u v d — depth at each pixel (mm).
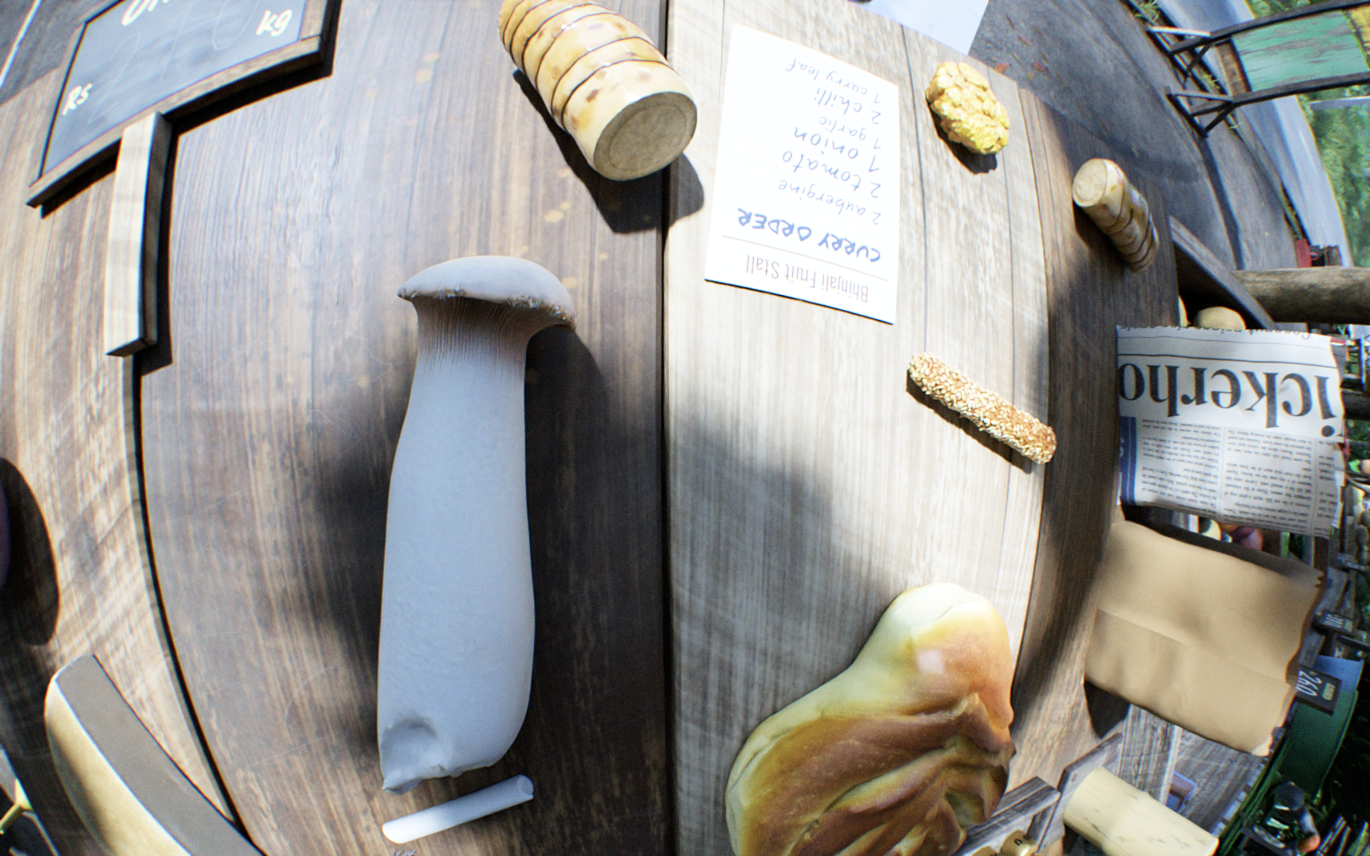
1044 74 1141
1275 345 137
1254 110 1941
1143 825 233
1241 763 328
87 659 100
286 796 142
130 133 70
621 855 189
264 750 137
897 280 180
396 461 113
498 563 120
